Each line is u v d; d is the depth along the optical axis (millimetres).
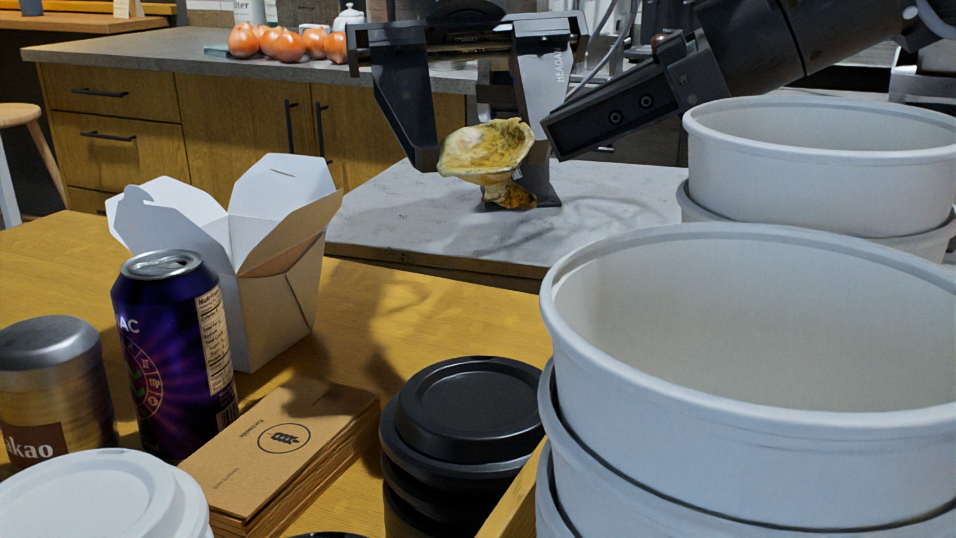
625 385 130
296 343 625
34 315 677
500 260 784
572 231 856
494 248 812
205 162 2272
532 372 385
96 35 2870
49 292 721
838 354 192
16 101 3533
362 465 479
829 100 299
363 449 489
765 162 235
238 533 400
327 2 2362
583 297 184
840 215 232
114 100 2340
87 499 308
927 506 131
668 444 131
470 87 1787
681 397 124
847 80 1702
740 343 204
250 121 2148
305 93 2037
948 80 727
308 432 460
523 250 806
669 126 1667
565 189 998
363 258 840
